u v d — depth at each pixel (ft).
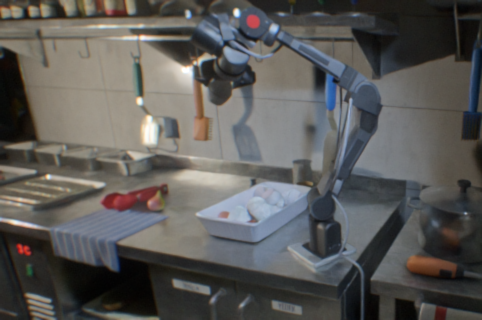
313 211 2.964
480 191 3.368
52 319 4.066
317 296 2.826
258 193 4.020
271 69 4.717
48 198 4.143
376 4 4.168
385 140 4.608
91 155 5.551
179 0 4.095
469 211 2.990
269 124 4.953
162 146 5.520
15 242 3.870
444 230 3.069
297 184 4.349
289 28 3.795
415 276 2.907
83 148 5.551
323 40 3.750
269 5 4.482
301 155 4.965
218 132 5.193
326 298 2.903
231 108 5.030
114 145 5.761
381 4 4.155
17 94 15.082
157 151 5.572
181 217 3.799
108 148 5.701
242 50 2.528
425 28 4.113
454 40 4.073
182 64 4.946
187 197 4.344
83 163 5.145
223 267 2.984
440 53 4.149
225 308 3.220
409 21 4.133
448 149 4.442
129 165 4.980
